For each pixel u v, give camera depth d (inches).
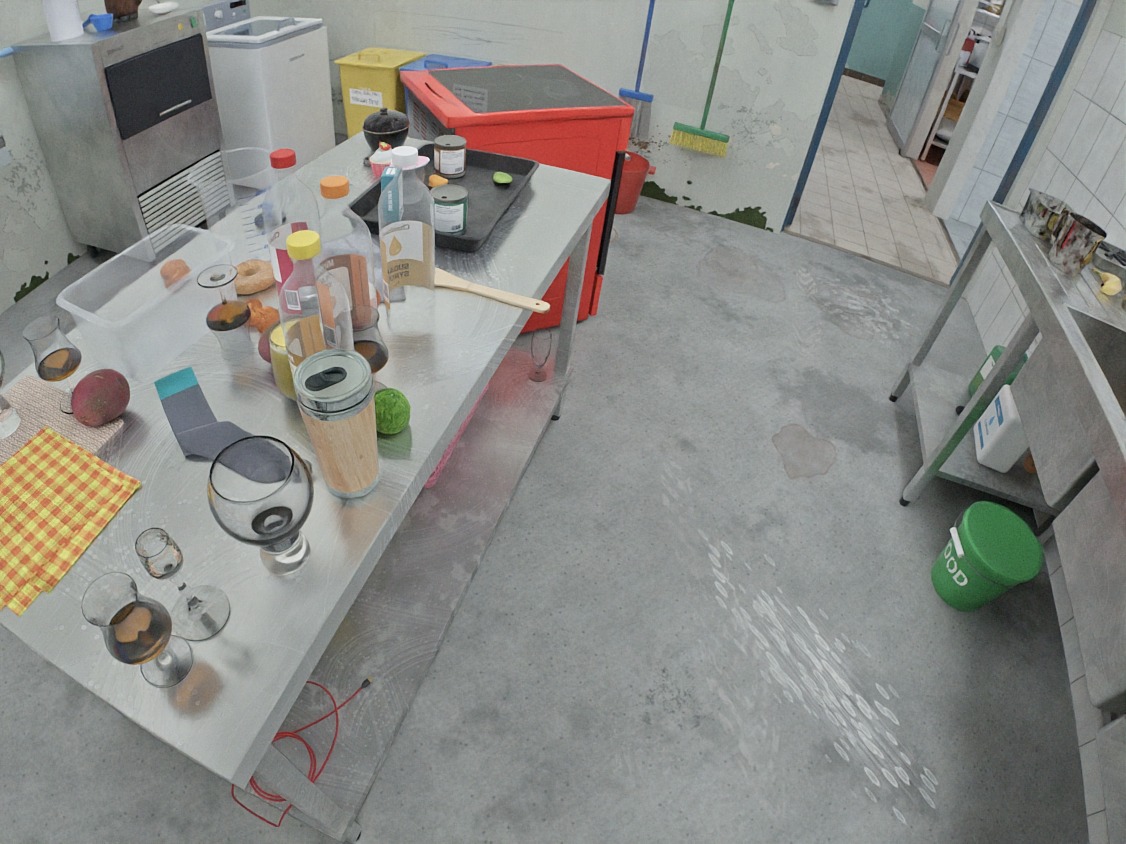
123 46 68.49
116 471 27.71
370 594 50.31
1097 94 74.26
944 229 139.87
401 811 44.78
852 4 88.51
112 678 20.91
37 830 37.58
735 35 99.26
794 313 101.37
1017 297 93.32
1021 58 114.23
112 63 68.02
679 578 63.39
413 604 50.15
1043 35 108.64
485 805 45.93
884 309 106.60
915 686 55.70
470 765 48.20
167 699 20.80
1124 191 65.92
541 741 50.30
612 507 69.20
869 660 57.71
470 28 113.57
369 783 39.78
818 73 98.57
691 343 91.97
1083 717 51.44
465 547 54.65
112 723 45.51
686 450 76.42
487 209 49.82
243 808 42.88
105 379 28.80
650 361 87.93
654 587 62.39
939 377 80.75
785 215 119.23
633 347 89.79
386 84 112.30
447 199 44.06
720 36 100.34
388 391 30.59
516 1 107.18
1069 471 42.38
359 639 47.35
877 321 103.25
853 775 49.16
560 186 54.58
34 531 24.62
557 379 71.46
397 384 34.45
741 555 66.04
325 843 42.07
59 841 37.49
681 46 103.93
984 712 53.56
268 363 34.67
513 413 66.95
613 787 47.88
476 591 60.22
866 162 167.53
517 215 49.75
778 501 71.94
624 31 105.28
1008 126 125.67
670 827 45.67
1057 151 85.86
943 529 70.84
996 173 134.30
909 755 50.48
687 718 52.72
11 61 69.06
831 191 144.87
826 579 64.54
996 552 56.96
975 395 60.35
